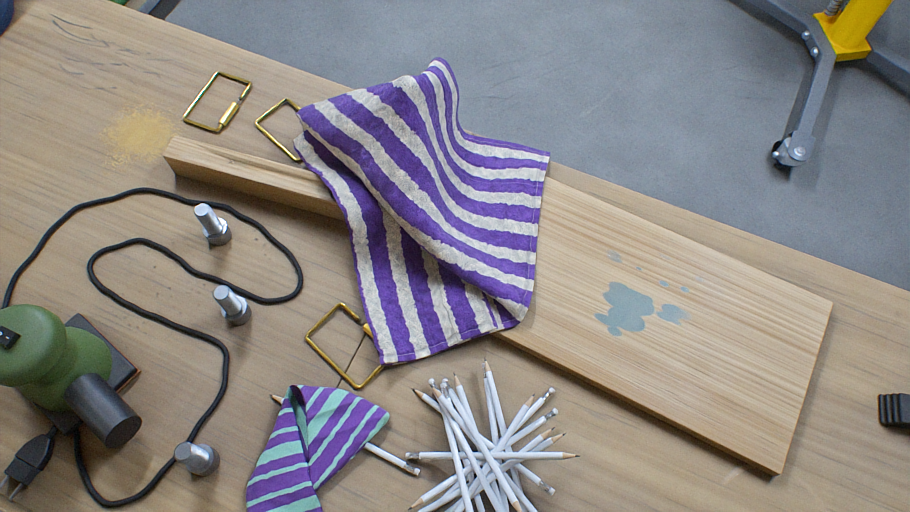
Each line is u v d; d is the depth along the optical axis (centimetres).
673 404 70.8
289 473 67.7
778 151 189.6
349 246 81.6
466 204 81.5
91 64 95.1
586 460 70.0
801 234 183.5
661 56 212.8
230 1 225.1
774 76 208.8
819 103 191.3
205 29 219.4
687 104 204.0
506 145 87.7
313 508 67.5
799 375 72.2
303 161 83.5
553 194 82.7
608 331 74.6
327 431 69.5
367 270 78.8
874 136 198.2
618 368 72.6
